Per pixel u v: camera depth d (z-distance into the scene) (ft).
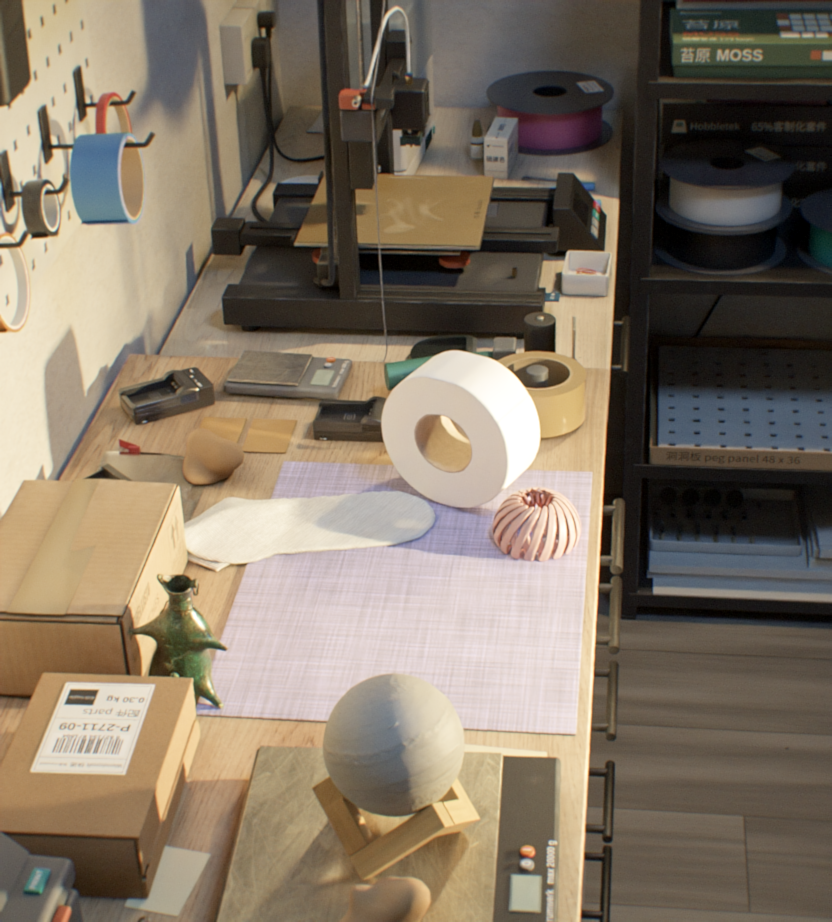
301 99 9.787
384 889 3.905
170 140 7.466
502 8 9.400
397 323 7.233
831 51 8.027
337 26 6.633
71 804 4.285
